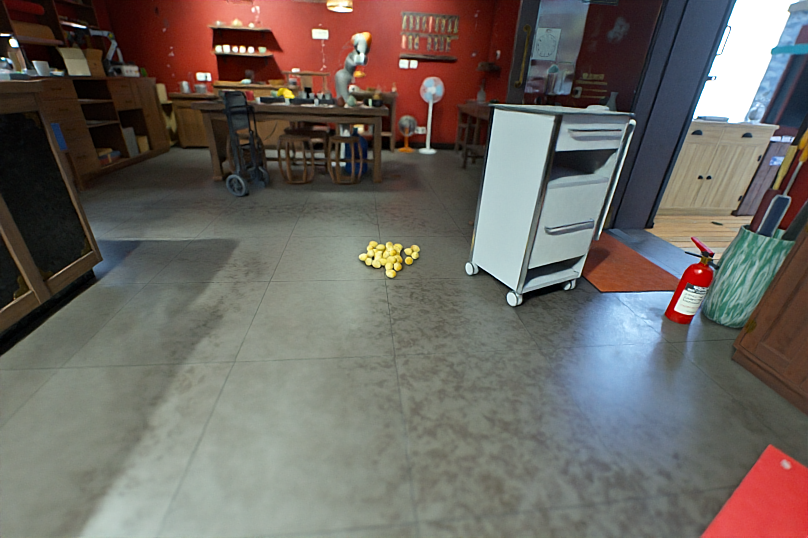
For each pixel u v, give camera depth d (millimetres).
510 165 1547
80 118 3187
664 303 1797
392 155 5167
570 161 1737
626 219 2739
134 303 1592
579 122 1338
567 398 1210
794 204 1528
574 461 1002
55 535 777
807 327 1155
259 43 4822
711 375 1338
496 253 1738
